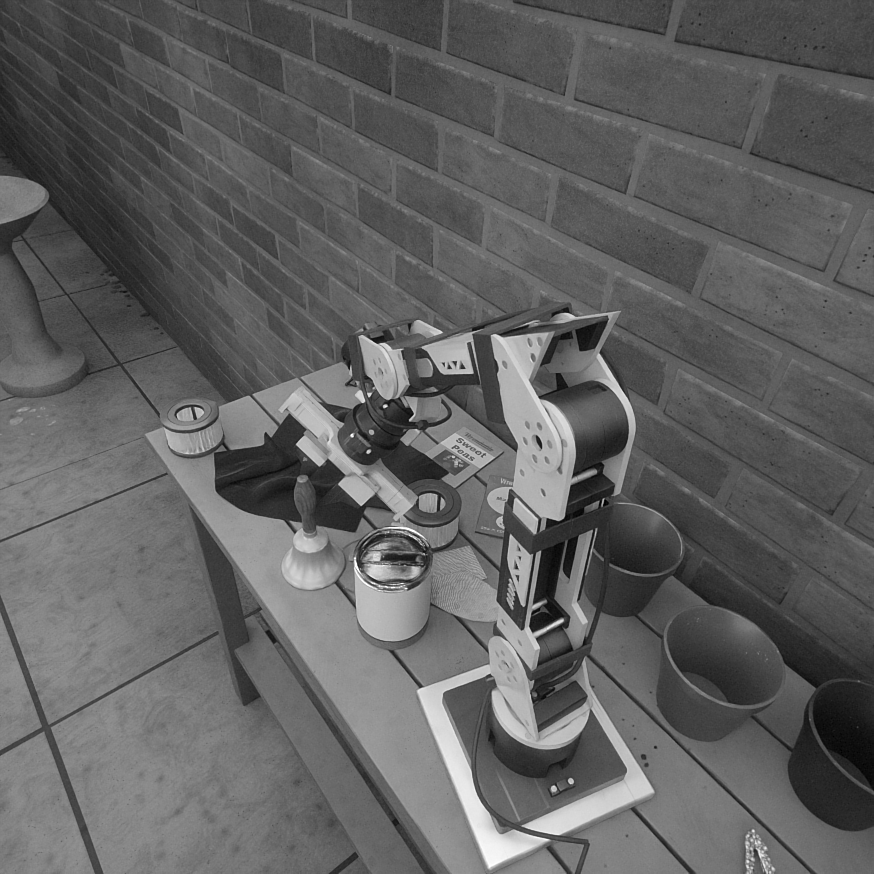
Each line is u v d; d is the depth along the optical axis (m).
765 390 0.714
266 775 1.412
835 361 0.645
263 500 0.965
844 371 0.644
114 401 2.315
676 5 0.641
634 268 0.786
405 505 0.776
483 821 0.649
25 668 1.571
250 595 1.743
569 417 0.442
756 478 0.763
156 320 2.700
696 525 0.857
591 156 0.773
